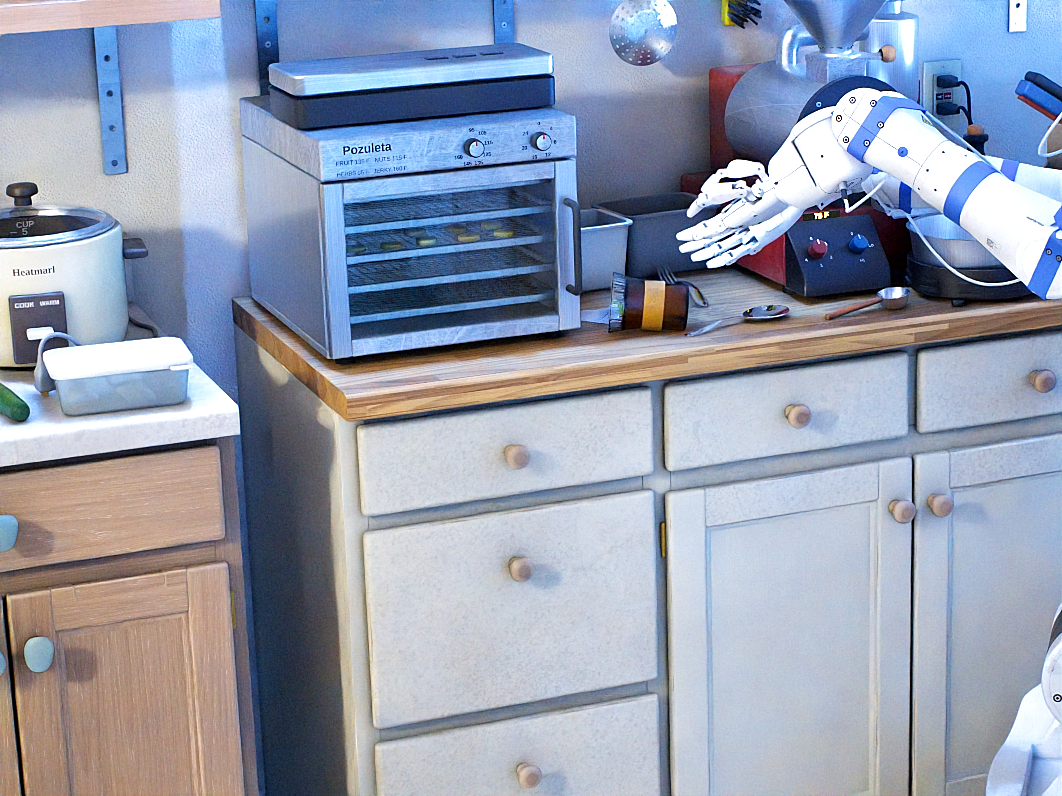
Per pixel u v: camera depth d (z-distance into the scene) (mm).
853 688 3623
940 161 3051
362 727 3367
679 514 3439
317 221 3272
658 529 3456
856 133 3092
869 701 3638
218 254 3711
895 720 3653
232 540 3185
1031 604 3700
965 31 4071
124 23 3269
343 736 3432
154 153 3638
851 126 3095
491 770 3431
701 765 3552
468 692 3389
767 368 3455
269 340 3541
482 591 3359
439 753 3396
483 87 3365
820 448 3496
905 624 3618
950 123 4097
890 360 3500
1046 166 3719
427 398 3235
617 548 3417
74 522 3083
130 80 3600
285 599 3652
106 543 3104
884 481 3545
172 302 3703
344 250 3266
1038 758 3477
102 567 3132
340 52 3702
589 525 3393
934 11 4042
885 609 3599
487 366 3302
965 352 3541
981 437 3610
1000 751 3452
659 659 3507
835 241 3603
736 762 3582
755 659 3550
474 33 3770
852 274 3583
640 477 3426
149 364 3076
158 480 3109
